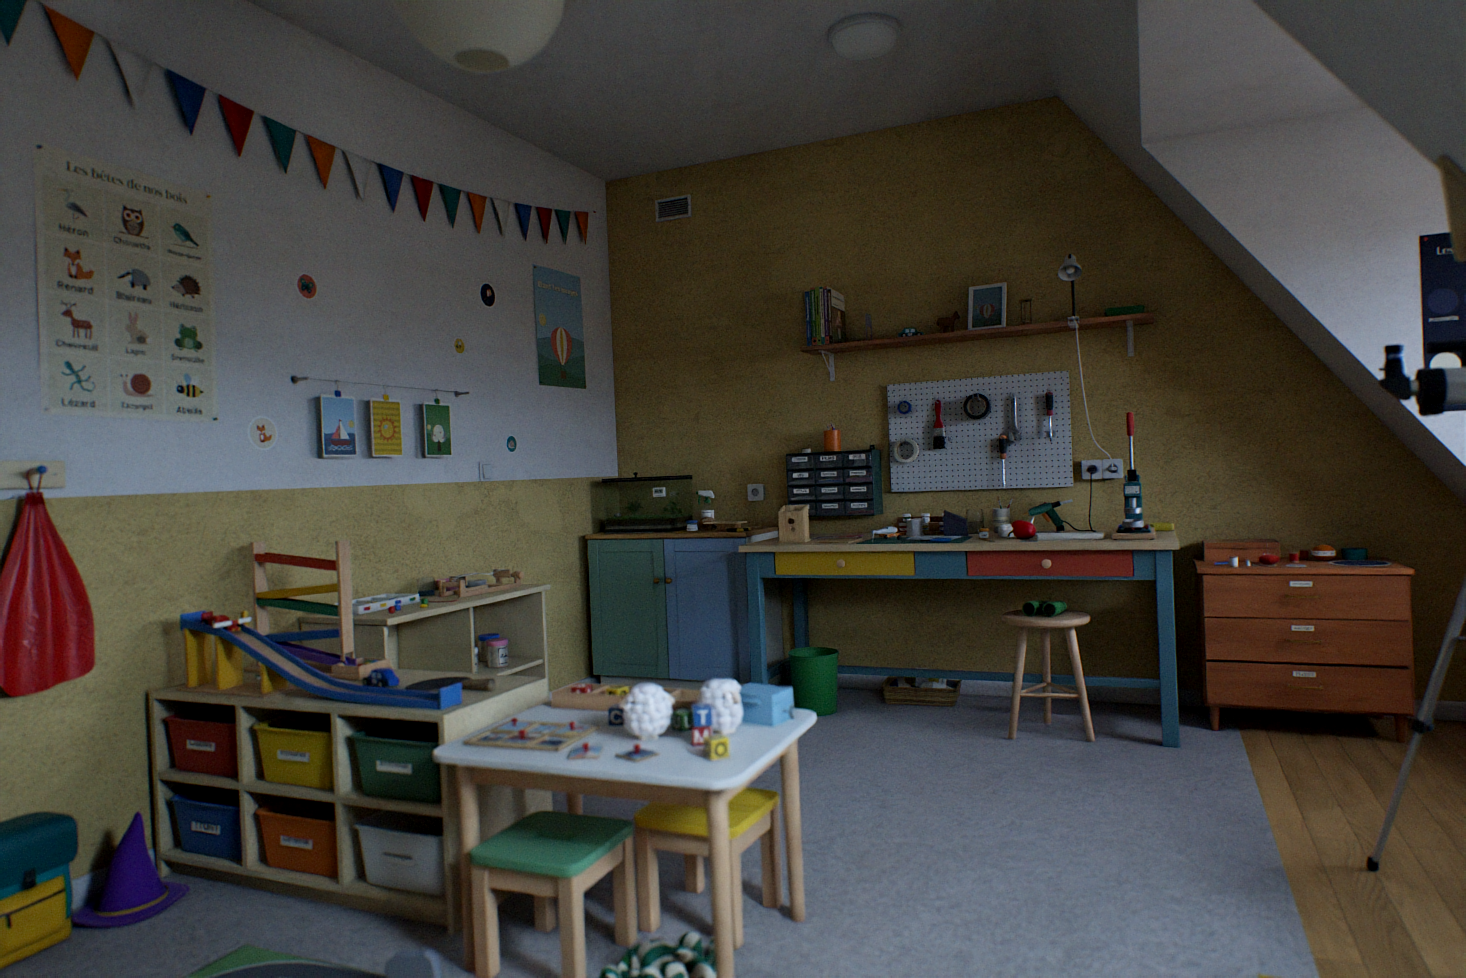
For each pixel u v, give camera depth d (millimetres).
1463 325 3124
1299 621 3407
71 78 2509
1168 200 3830
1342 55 1725
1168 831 2632
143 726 2626
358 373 3387
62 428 2458
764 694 2116
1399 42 1535
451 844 2206
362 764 2329
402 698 2297
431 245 3758
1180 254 3907
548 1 1830
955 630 4317
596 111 4042
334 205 3313
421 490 3658
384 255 3523
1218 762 3200
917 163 4333
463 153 3956
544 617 3743
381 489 3468
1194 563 3710
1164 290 3935
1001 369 4207
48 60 2458
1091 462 4029
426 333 3715
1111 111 3496
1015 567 3590
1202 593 3547
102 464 2548
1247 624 3474
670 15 3227
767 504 4673
